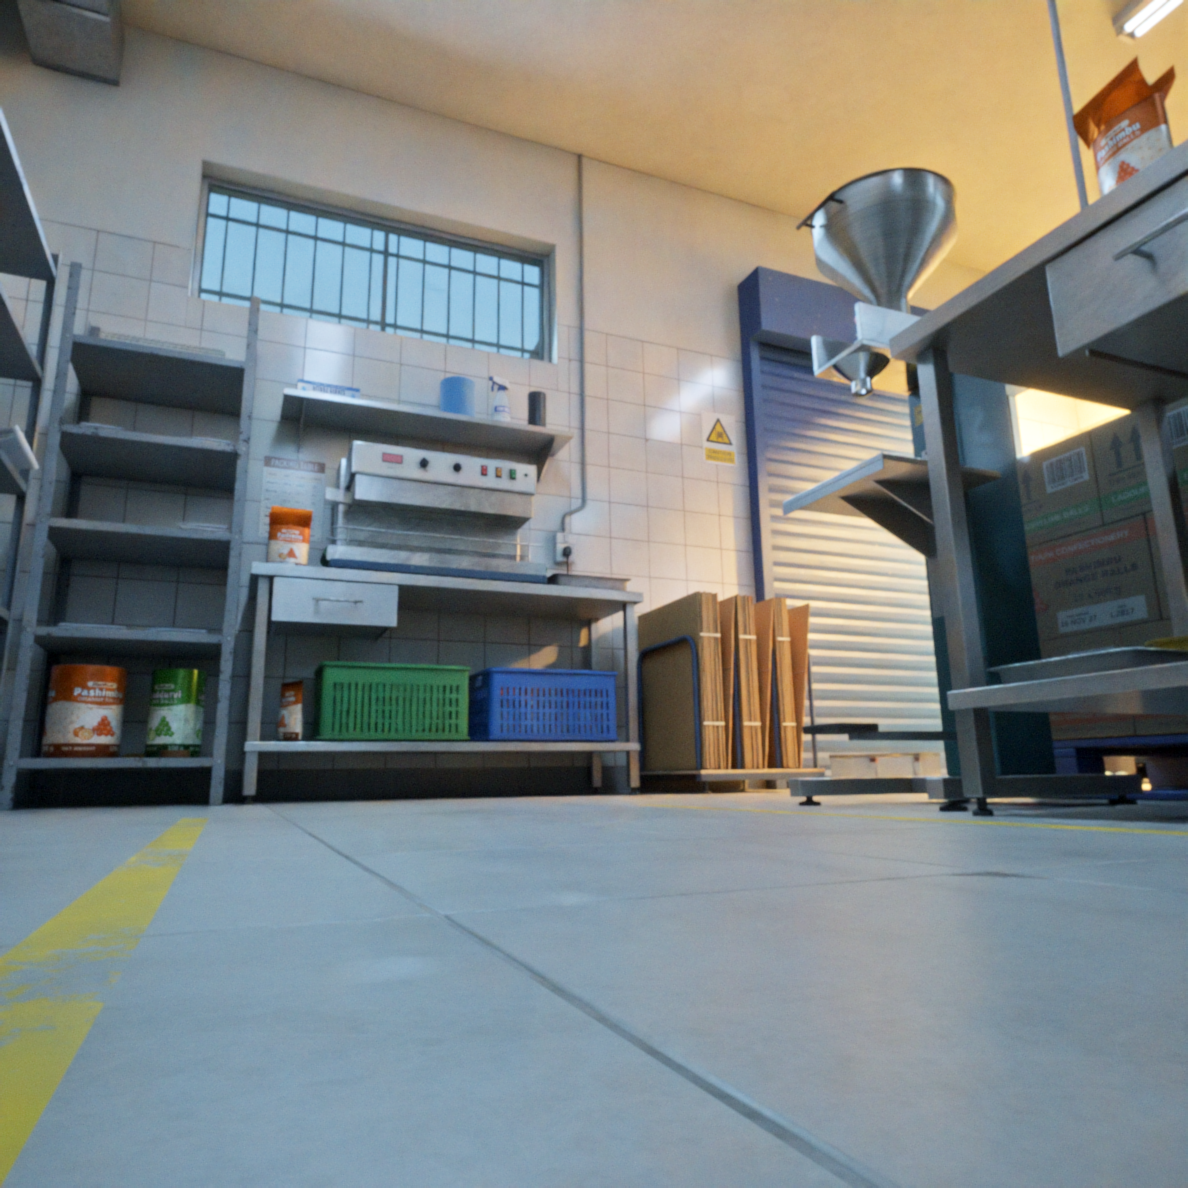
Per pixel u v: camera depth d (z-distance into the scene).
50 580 3.032
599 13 3.545
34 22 3.194
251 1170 0.156
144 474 3.133
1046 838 0.885
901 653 4.428
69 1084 0.202
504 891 0.536
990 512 1.918
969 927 0.387
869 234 1.959
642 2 3.497
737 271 4.606
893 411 4.820
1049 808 1.583
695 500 4.185
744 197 4.688
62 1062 0.216
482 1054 0.219
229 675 2.778
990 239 5.092
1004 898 0.473
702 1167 0.154
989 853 0.734
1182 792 1.831
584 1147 0.163
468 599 3.320
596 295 4.212
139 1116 0.182
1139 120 1.200
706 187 4.603
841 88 3.952
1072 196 4.721
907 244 1.953
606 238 4.309
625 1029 0.244
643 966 0.317
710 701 3.314
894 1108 0.180
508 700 3.230
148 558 3.073
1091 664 1.230
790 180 4.559
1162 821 1.140
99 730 2.712
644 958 0.331
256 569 2.860
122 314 3.316
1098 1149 0.159
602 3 3.499
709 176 4.519
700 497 4.201
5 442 2.438
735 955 0.334
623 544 3.976
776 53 3.755
